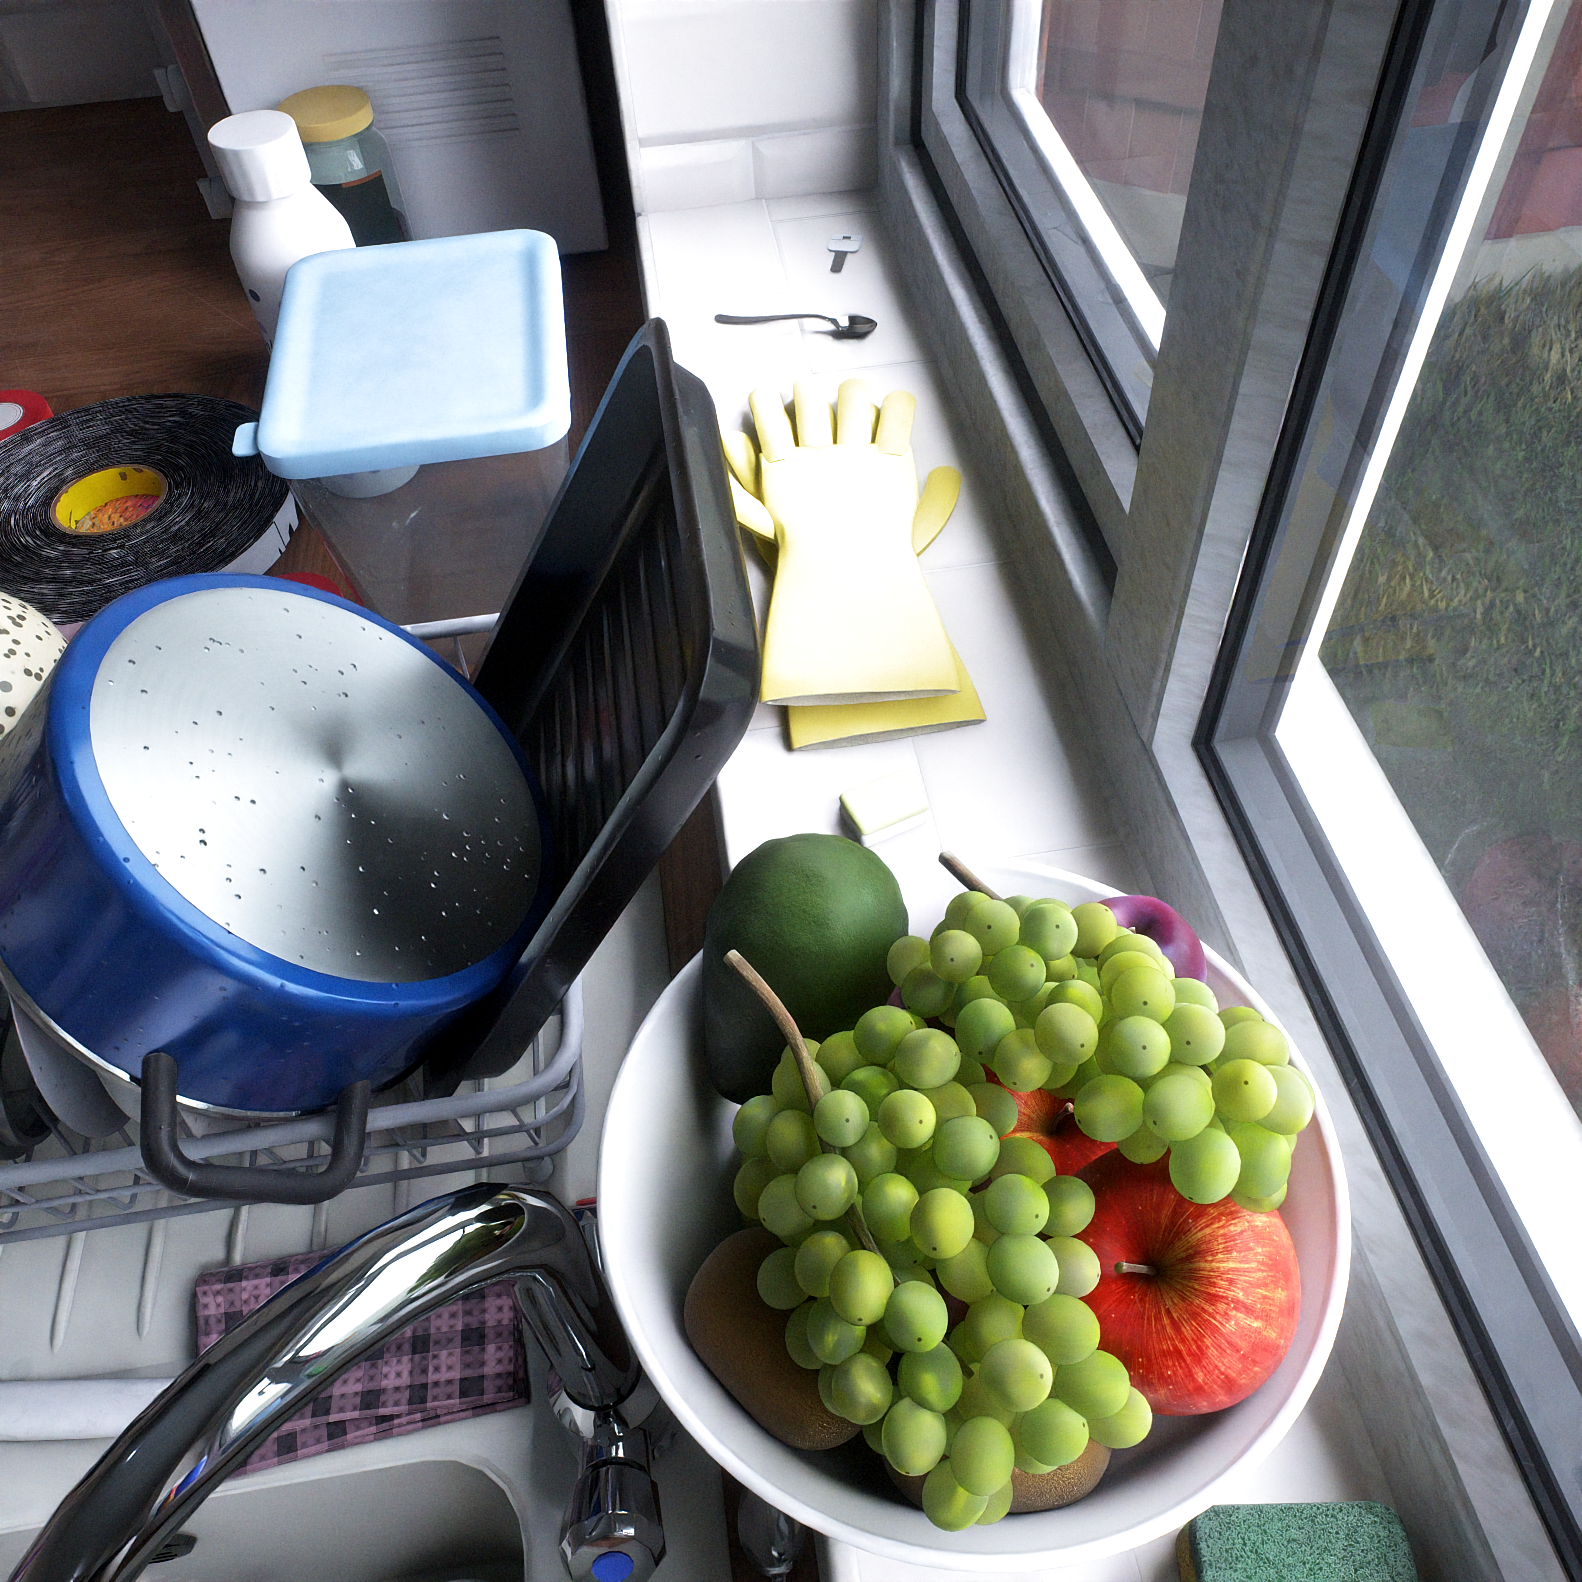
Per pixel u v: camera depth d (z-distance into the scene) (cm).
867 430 78.6
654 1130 44.6
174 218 132.0
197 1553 63.4
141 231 130.5
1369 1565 39.8
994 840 61.4
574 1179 66.2
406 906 55.7
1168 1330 35.3
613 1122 43.2
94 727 50.3
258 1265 62.6
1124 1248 37.1
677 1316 41.2
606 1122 43.1
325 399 77.0
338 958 51.9
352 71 107.2
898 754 64.9
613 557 67.1
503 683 73.9
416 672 64.3
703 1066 47.3
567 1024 60.3
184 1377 34.5
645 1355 38.5
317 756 57.0
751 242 96.2
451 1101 58.1
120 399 107.5
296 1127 57.6
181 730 53.0
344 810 56.3
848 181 99.9
